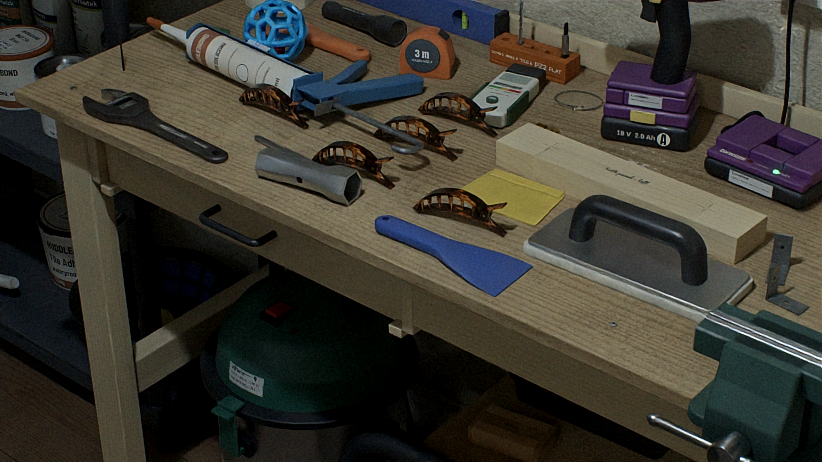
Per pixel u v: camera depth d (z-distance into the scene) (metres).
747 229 1.692
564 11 2.152
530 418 2.149
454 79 2.091
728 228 1.694
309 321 2.237
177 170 1.898
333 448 2.270
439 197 1.762
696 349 1.389
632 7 2.073
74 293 2.782
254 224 1.936
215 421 2.765
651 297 1.623
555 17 2.167
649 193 1.760
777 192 1.793
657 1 1.827
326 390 2.223
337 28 2.236
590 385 1.631
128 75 2.107
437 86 2.073
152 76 2.104
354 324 2.253
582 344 1.568
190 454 2.687
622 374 1.540
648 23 2.067
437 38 2.060
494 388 2.256
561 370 1.650
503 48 2.111
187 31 2.104
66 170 2.138
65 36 2.792
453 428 2.178
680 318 1.607
